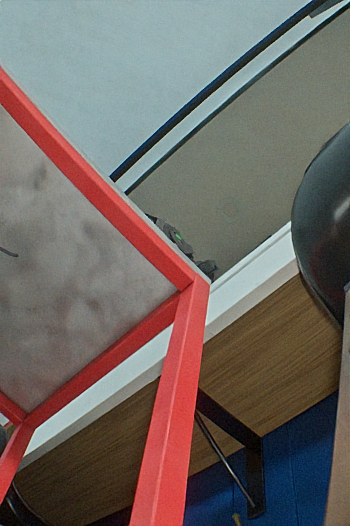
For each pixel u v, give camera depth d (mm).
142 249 611
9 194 607
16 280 652
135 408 866
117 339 689
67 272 649
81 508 994
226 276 819
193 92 2820
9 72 554
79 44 2682
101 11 2617
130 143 2915
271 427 889
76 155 579
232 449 910
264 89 2125
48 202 613
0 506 680
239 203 2305
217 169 2248
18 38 2637
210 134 2190
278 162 2245
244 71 2786
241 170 2253
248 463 851
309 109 2162
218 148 2214
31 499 988
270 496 742
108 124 2867
